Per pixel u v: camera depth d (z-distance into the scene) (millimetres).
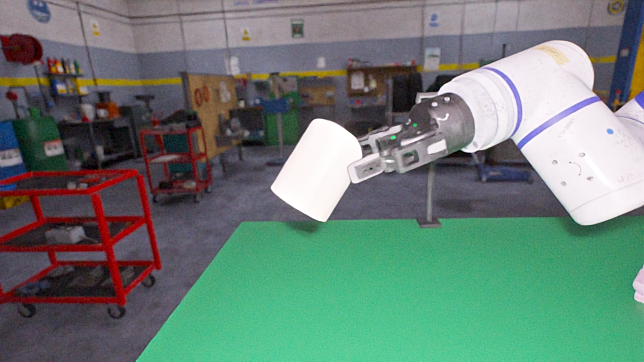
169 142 4780
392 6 7099
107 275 2183
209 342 547
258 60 7623
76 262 2326
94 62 6496
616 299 604
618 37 6947
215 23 7464
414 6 7056
